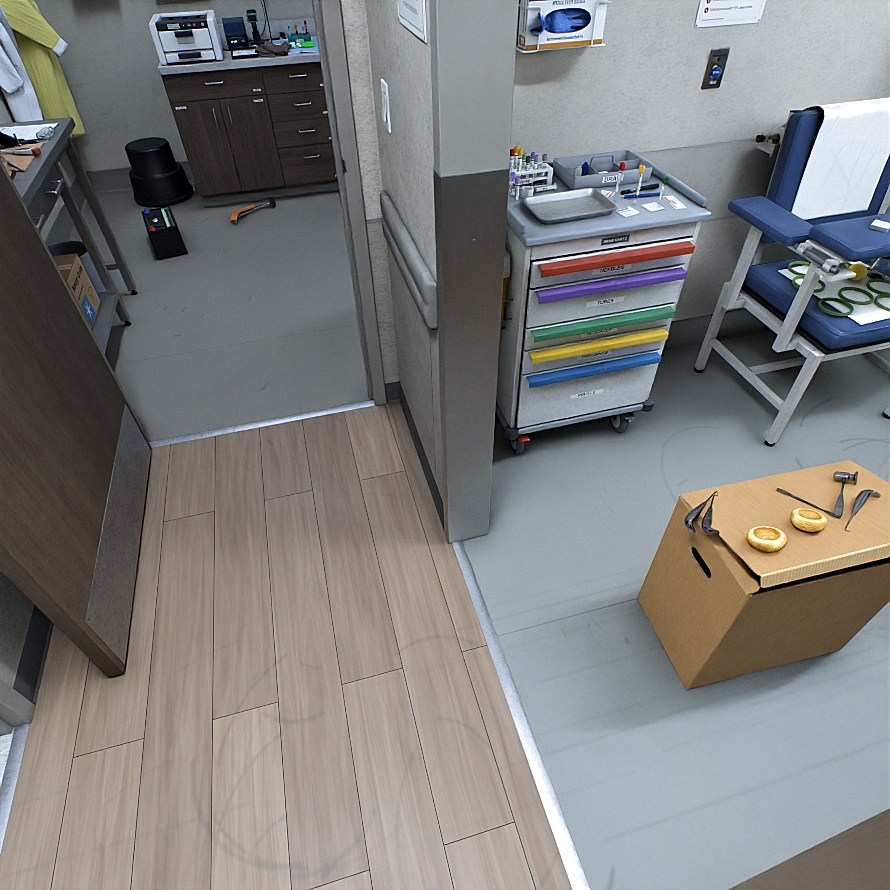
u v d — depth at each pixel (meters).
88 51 3.772
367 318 2.215
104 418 1.926
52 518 1.461
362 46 1.627
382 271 2.109
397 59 1.332
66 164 4.016
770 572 1.227
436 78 1.023
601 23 1.668
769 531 1.282
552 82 1.824
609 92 1.891
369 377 2.467
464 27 0.972
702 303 2.635
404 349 2.148
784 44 1.934
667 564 1.598
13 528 1.286
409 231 1.607
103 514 1.765
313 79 3.695
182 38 3.383
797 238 1.851
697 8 1.788
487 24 0.977
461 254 1.256
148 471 2.247
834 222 1.812
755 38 1.896
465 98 1.047
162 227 3.468
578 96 1.874
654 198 1.761
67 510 1.547
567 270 1.653
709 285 2.573
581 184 1.804
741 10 1.823
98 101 3.963
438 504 2.094
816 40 1.953
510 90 1.057
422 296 1.458
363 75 1.676
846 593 1.387
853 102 1.943
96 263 2.767
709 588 1.414
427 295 1.430
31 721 1.599
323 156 4.019
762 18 1.859
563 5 1.613
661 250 1.698
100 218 2.938
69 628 1.478
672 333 2.711
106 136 4.111
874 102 1.947
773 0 1.831
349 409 2.507
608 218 1.668
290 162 3.990
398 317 2.132
